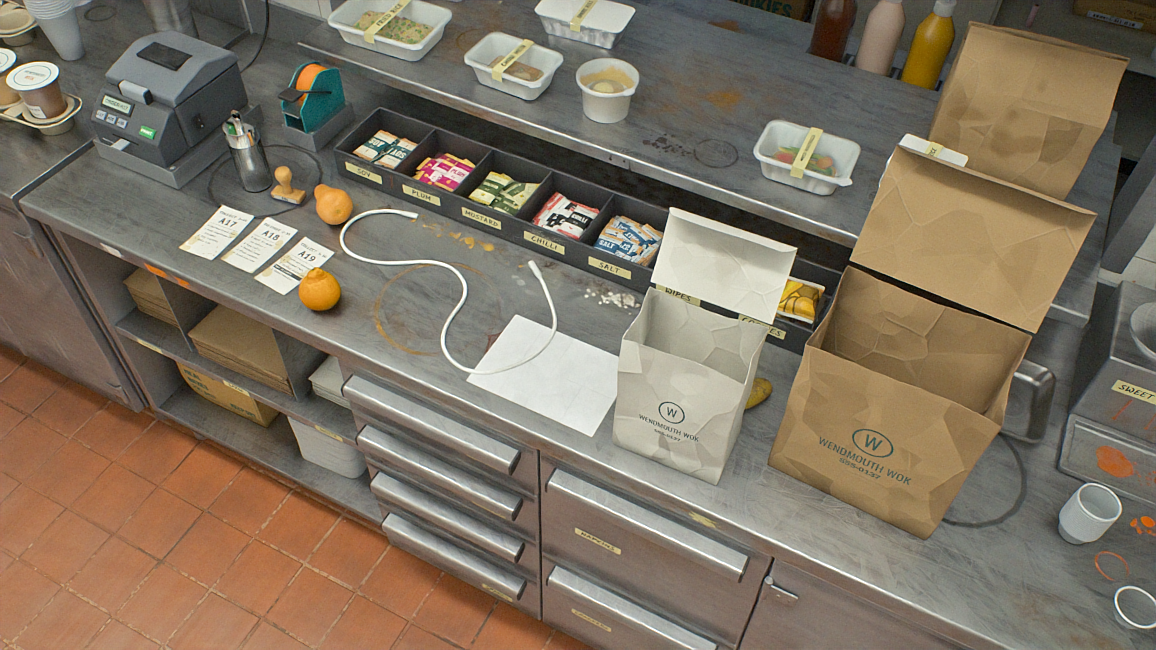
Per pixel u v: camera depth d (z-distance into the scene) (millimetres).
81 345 2204
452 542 1964
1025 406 1548
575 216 1756
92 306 2093
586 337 1617
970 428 1178
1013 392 1567
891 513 1372
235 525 2341
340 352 1597
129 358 2199
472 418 1540
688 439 1362
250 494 2398
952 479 1254
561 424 1495
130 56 1817
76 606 2188
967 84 1579
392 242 1756
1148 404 1445
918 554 1364
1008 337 1265
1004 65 1567
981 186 1222
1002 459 1479
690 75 1887
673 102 1825
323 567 2273
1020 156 1626
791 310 1605
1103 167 1736
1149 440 1492
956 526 1397
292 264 1708
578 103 1812
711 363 1408
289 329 1628
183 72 1785
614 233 1740
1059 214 1192
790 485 1434
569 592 1764
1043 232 1206
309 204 1818
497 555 1898
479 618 2201
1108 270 1603
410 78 1849
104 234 1745
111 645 2130
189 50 1829
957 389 1381
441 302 1660
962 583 1336
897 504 1350
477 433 1562
